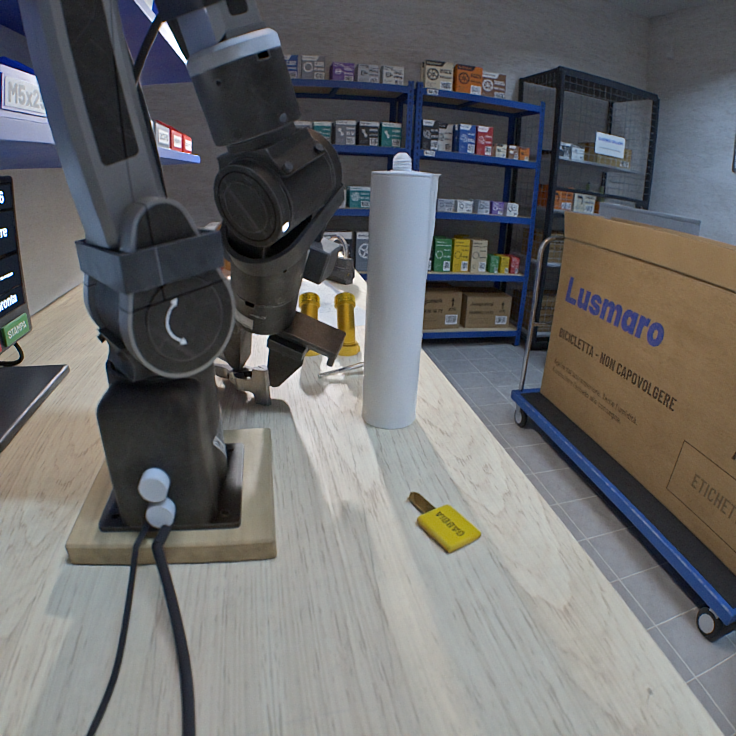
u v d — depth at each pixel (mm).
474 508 311
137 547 219
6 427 340
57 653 176
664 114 3073
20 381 425
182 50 243
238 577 244
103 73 169
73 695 158
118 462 228
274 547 256
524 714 171
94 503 264
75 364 503
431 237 384
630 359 1560
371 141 2640
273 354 418
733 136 2471
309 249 409
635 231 1464
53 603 204
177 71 957
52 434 360
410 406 408
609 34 2974
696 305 1239
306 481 333
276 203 259
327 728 165
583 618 220
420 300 374
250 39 214
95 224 202
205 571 245
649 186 2922
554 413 2008
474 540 279
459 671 194
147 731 151
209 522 256
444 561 264
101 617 203
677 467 1331
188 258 212
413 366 393
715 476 1171
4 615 187
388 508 309
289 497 315
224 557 251
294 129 267
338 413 431
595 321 1756
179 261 209
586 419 1837
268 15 2528
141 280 198
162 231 201
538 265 1985
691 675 937
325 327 400
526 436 2146
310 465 352
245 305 352
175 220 204
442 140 2798
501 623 221
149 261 198
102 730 146
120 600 216
